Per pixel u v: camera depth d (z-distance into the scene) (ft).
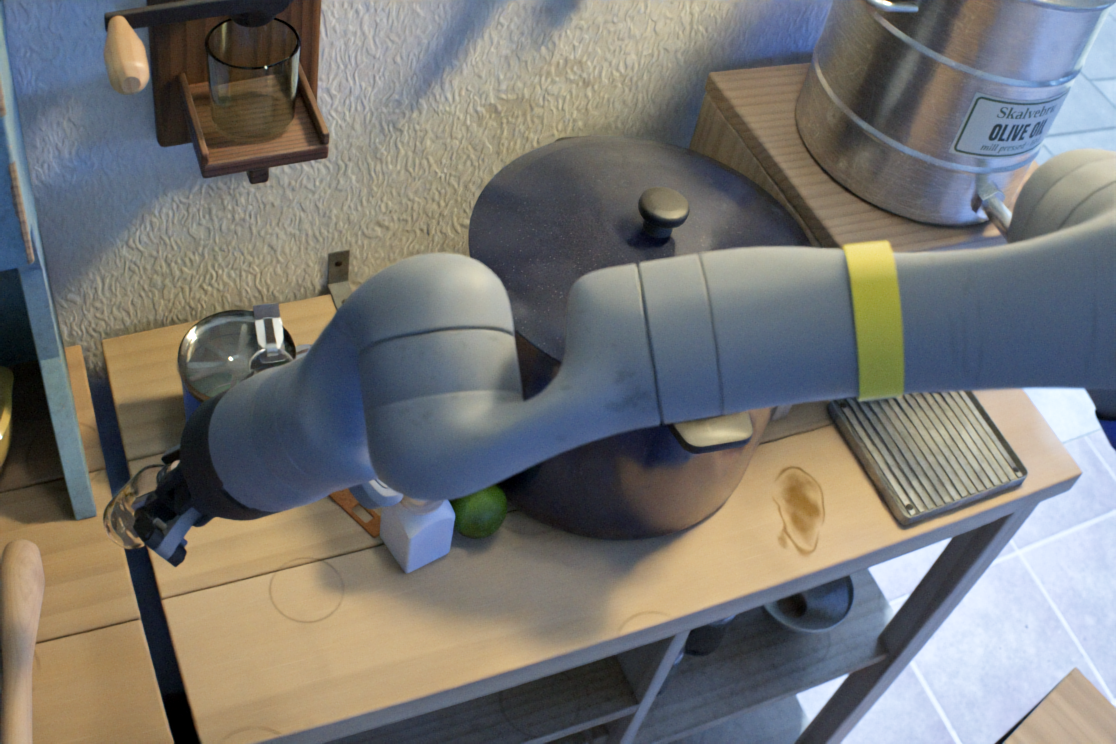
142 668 2.934
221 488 2.064
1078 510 7.709
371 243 3.846
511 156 3.807
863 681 5.202
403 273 1.648
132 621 3.017
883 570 7.126
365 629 3.134
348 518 3.348
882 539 3.623
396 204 3.760
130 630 2.996
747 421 3.004
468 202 3.888
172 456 2.509
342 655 3.072
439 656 3.122
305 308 3.822
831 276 1.577
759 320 1.580
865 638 5.007
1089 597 7.246
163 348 3.615
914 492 3.756
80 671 2.891
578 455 3.156
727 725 5.895
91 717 2.818
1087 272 1.500
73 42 2.825
